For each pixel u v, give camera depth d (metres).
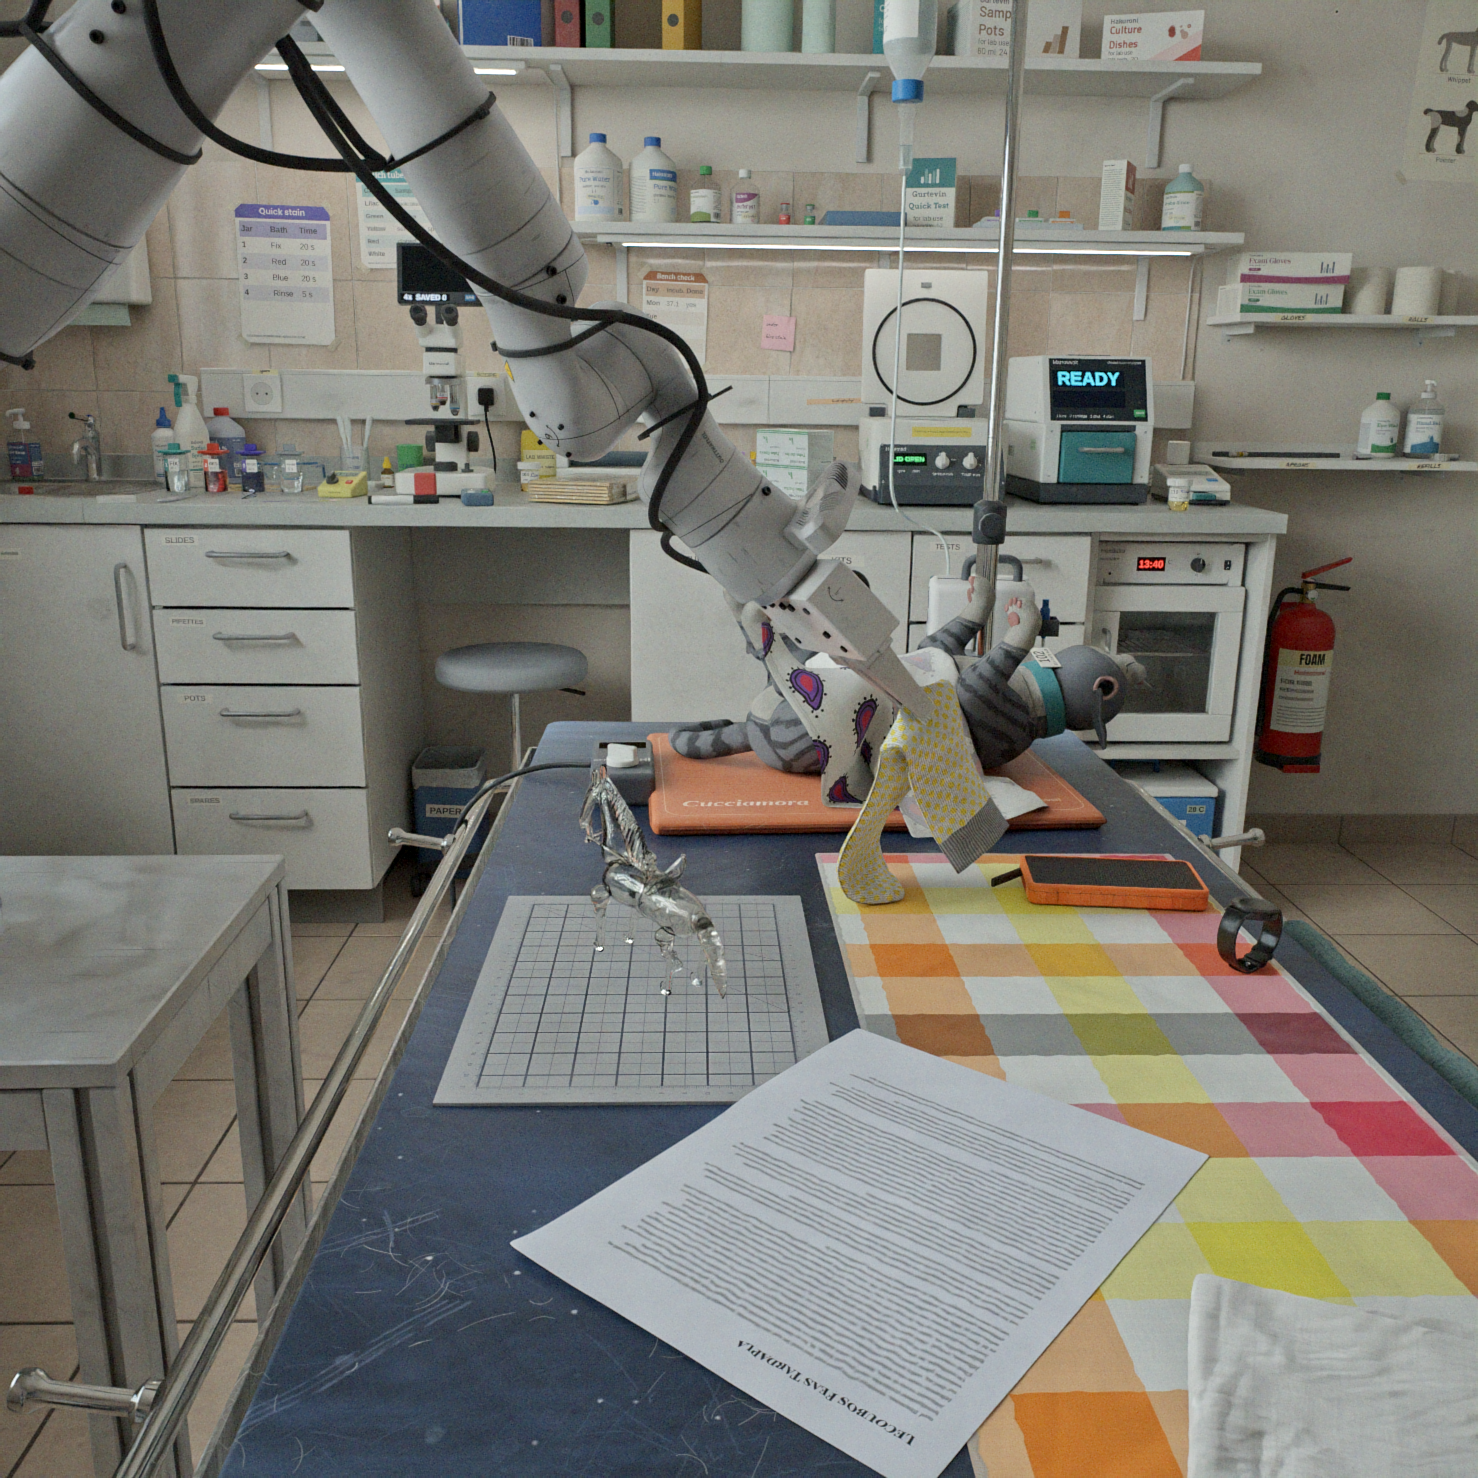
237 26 0.642
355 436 3.131
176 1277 1.748
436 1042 0.790
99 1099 0.708
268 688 2.679
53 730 2.686
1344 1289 0.582
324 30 0.723
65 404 3.090
